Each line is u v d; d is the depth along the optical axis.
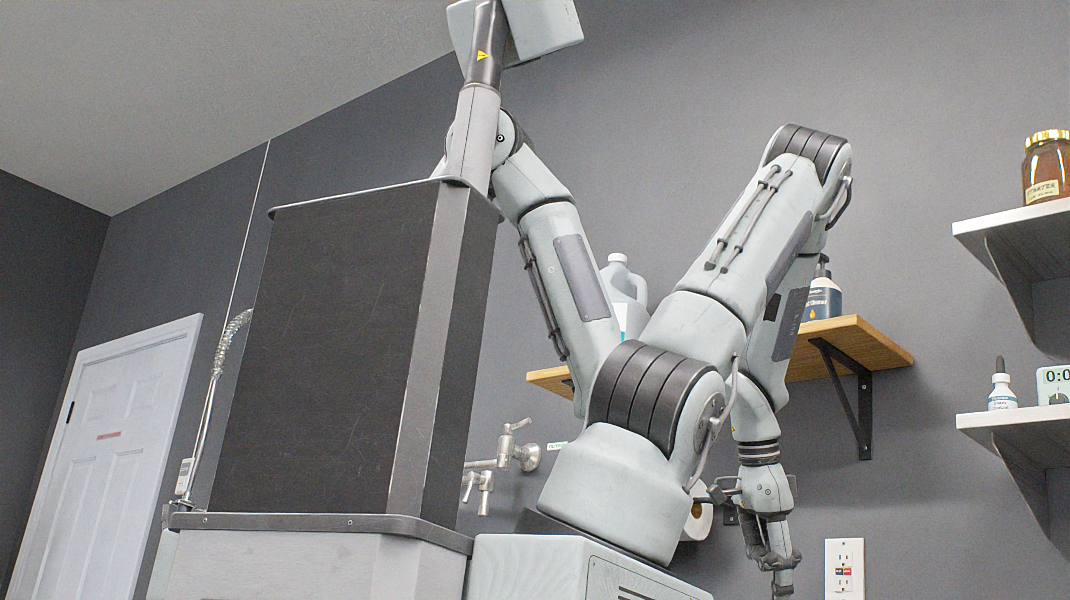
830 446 1.881
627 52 2.666
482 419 2.541
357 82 3.470
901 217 1.951
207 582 0.914
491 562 0.890
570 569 0.851
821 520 1.842
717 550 1.963
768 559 1.430
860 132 2.083
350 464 0.907
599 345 1.195
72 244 4.568
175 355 3.792
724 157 2.308
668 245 2.328
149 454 3.654
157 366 3.860
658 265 2.327
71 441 4.144
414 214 0.988
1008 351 1.723
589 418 1.075
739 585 1.906
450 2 3.023
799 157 1.247
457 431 0.937
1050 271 1.690
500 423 2.493
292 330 1.009
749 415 1.459
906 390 1.821
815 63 2.227
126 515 3.609
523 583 0.867
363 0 3.059
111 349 4.160
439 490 0.904
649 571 0.966
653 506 1.006
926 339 1.829
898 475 1.775
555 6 1.284
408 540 0.847
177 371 3.736
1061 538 1.567
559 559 0.859
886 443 1.811
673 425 1.020
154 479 3.528
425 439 0.899
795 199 1.206
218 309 3.692
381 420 0.909
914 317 1.860
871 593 1.734
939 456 1.739
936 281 1.856
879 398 1.850
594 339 1.197
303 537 0.881
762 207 1.186
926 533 1.708
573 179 2.631
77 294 4.545
